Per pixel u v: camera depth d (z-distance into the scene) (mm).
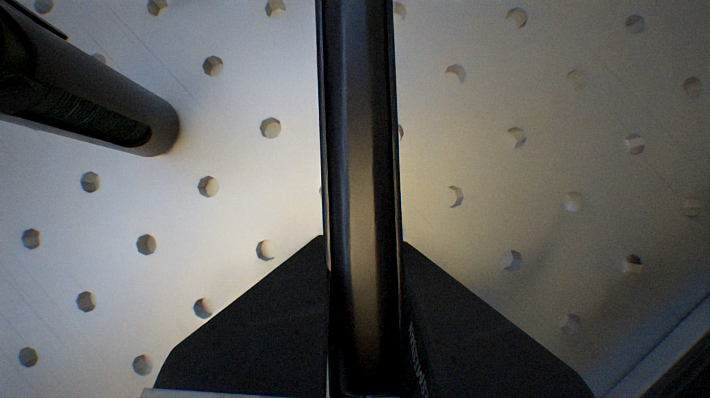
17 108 116
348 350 87
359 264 87
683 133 210
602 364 209
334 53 88
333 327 92
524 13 213
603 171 210
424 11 213
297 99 213
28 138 215
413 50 212
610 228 210
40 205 214
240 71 214
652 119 210
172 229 213
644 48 211
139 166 214
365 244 87
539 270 210
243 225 212
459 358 64
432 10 213
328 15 89
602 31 211
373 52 88
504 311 210
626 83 211
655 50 211
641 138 211
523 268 210
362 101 87
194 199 213
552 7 212
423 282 88
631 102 211
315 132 213
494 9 212
